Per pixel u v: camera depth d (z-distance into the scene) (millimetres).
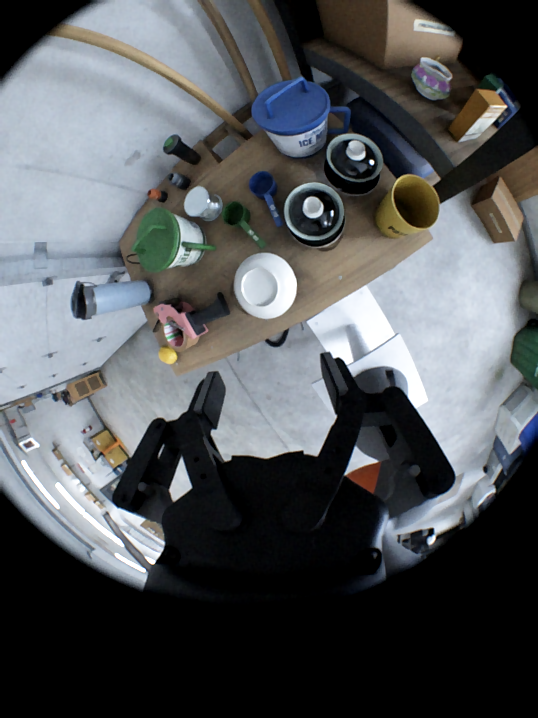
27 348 568
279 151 338
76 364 1609
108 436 3825
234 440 1618
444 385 794
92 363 2129
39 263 339
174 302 464
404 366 420
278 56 203
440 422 772
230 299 431
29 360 671
